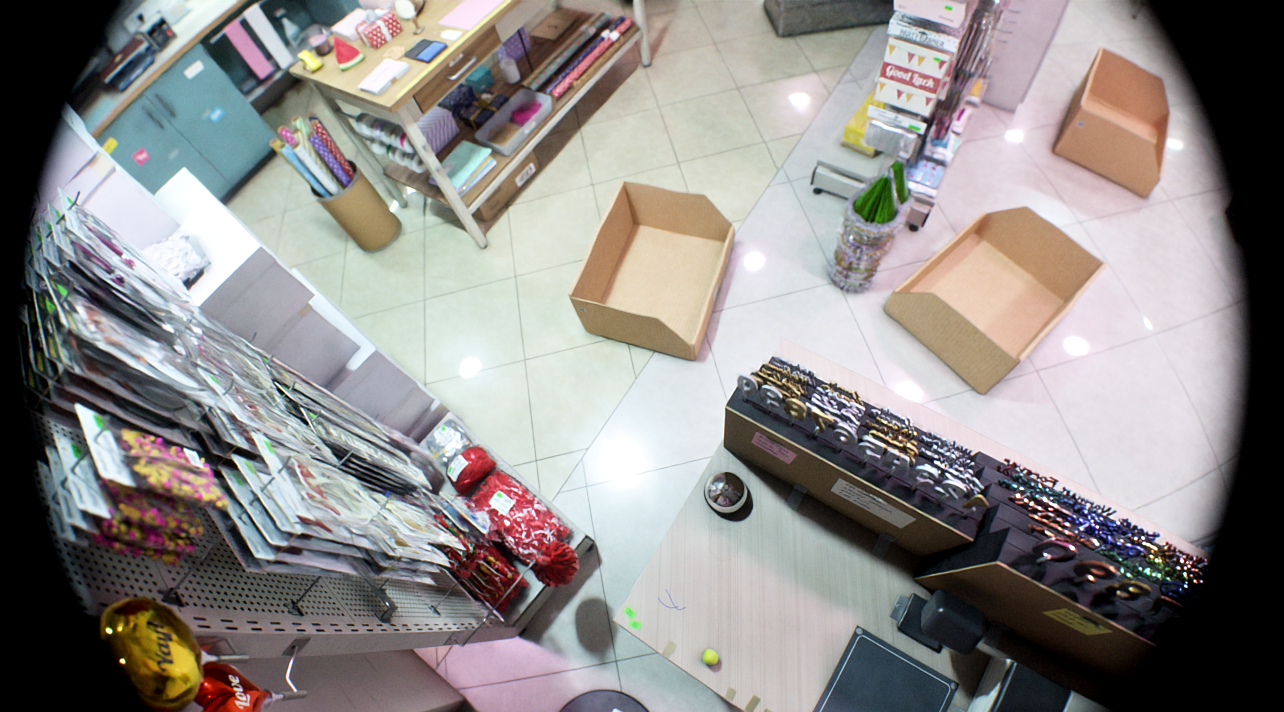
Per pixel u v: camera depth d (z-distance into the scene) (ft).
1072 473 5.767
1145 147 6.731
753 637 3.026
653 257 7.966
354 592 3.449
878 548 3.141
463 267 8.420
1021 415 6.174
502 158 8.216
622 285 7.803
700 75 9.769
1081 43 9.053
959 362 6.355
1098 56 7.478
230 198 10.172
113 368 1.826
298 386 3.832
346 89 6.185
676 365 7.130
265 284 3.934
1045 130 8.145
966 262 7.207
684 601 3.171
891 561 3.103
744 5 10.663
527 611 5.553
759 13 10.467
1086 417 6.026
